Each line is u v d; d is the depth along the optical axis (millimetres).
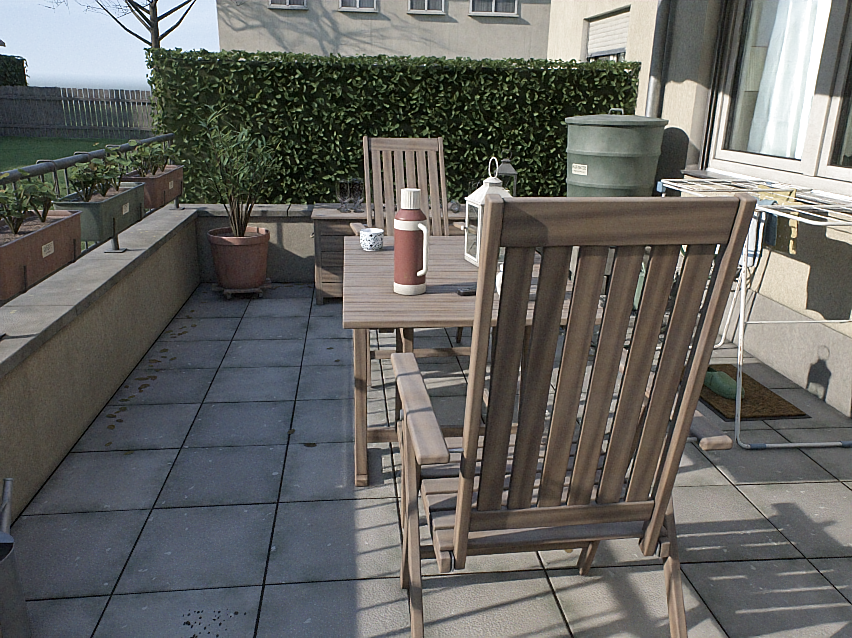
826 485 2474
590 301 1132
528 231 1050
